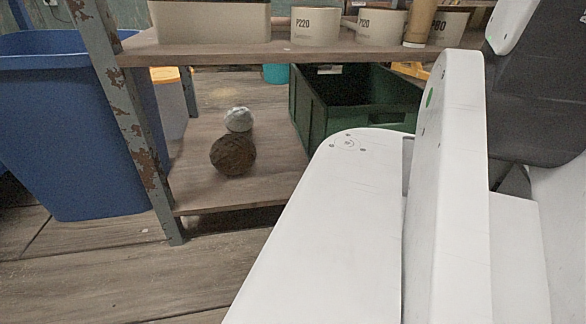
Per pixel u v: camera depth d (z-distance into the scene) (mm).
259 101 1615
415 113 663
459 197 209
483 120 243
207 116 1089
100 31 388
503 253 290
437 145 253
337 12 501
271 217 805
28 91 519
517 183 433
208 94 1695
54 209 720
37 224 749
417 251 236
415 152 358
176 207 639
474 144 232
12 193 855
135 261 660
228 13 490
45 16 2108
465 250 188
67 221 755
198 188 702
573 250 249
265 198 678
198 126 1010
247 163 720
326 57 482
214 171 768
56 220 764
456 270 183
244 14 497
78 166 648
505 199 321
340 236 292
